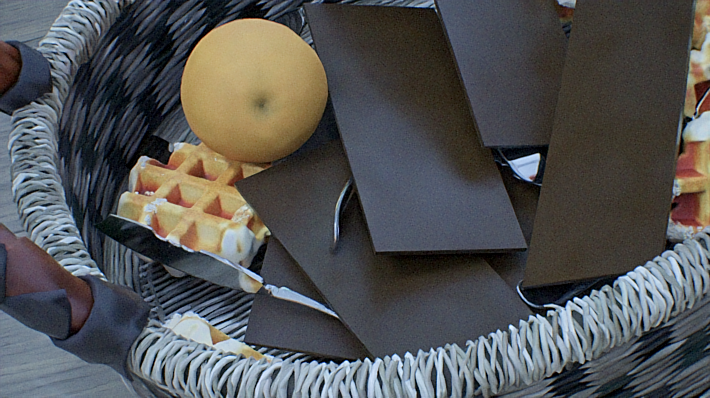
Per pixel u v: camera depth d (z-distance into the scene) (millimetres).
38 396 668
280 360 509
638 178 589
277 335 602
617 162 602
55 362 680
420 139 649
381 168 630
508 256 626
